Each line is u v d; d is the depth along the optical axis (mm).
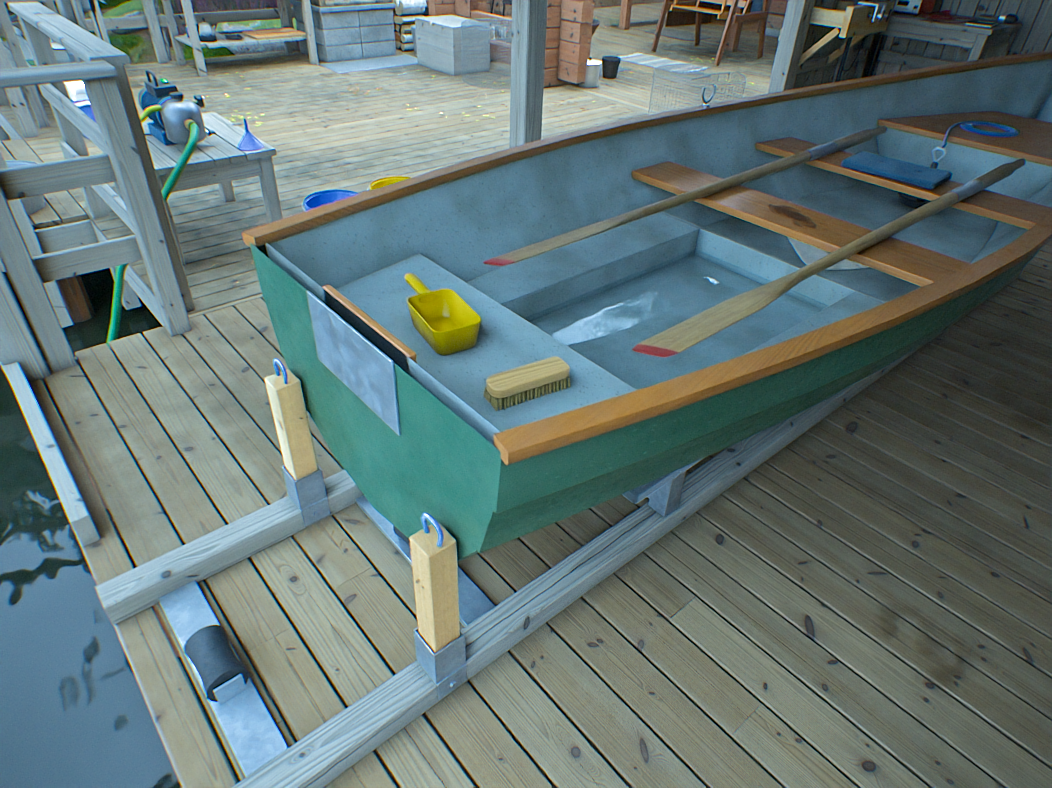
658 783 1412
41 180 2266
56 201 3767
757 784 1419
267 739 1439
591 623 1714
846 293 2220
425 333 1606
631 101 6073
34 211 3625
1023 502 2123
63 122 3331
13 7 2997
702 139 2853
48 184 2284
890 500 2108
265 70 6514
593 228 2115
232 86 5974
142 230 2461
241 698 1509
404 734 1475
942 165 3168
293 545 1882
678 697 1565
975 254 2676
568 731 1493
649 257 2442
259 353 2638
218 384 2467
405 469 1388
